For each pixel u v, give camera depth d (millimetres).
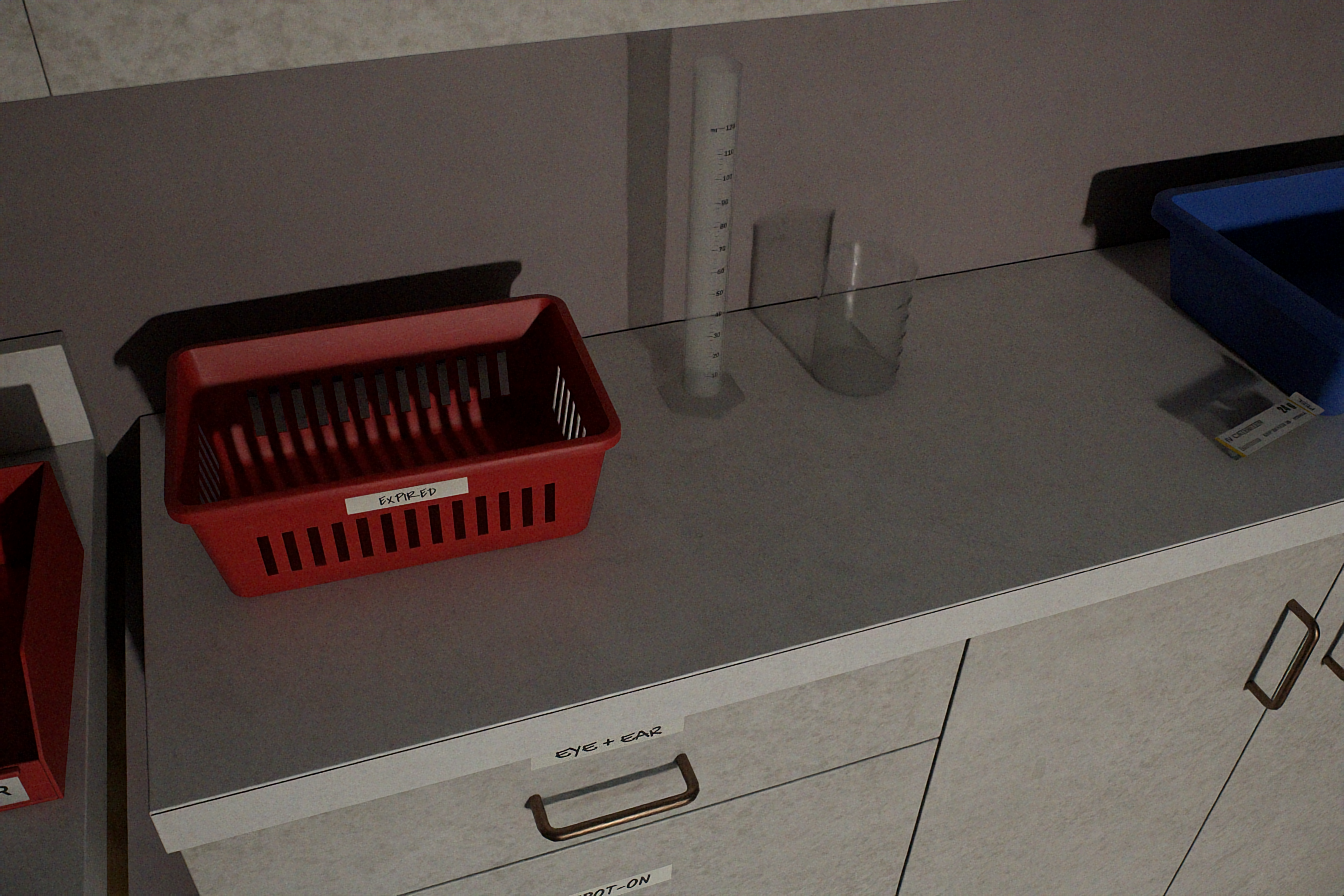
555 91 806
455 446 825
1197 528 780
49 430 808
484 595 718
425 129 791
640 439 839
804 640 696
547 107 812
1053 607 762
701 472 813
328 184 792
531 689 663
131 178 744
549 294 904
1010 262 1047
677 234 911
